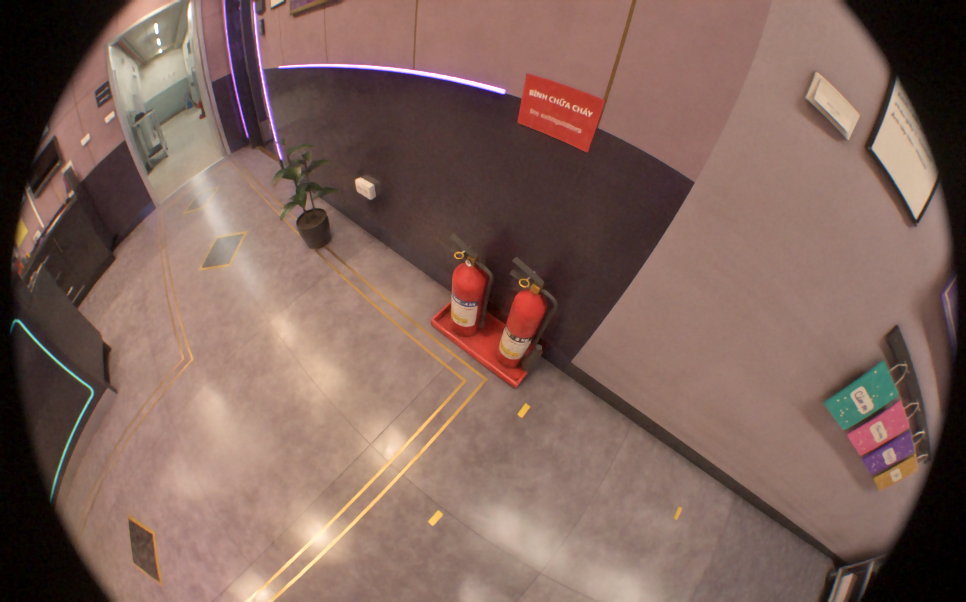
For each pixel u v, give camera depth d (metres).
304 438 0.960
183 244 1.433
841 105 0.130
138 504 0.479
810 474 0.543
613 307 0.866
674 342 0.780
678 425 0.972
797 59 0.156
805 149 0.259
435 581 0.732
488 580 0.753
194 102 4.515
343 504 0.849
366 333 1.261
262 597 0.520
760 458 0.731
